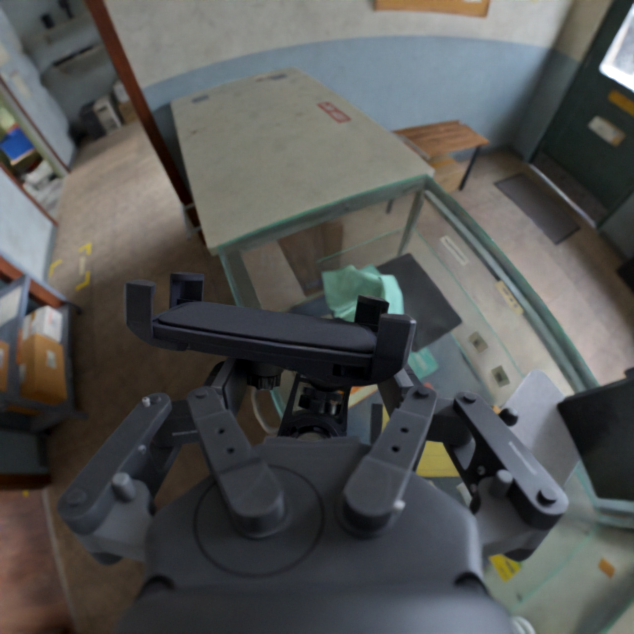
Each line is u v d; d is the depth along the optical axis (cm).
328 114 81.9
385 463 6.5
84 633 73.8
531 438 36.5
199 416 9.0
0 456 87.9
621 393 25.8
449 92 152.7
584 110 147.0
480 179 206.3
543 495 5.2
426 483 6.5
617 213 155.5
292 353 11.6
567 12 111.2
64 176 246.1
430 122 170.8
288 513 5.7
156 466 8.7
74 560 92.0
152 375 140.5
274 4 81.8
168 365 143.0
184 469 118.2
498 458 6.9
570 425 35.6
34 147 208.2
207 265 172.9
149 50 77.7
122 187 222.0
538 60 145.3
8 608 72.2
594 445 30.9
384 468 6.2
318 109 83.9
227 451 7.1
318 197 62.2
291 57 104.8
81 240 193.6
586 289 154.6
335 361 11.7
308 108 84.6
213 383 11.3
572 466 33.5
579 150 167.5
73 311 161.7
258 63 101.7
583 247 172.2
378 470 6.1
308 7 87.1
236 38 88.6
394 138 74.0
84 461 117.4
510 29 118.7
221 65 95.9
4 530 93.3
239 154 72.5
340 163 68.3
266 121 81.3
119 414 130.2
